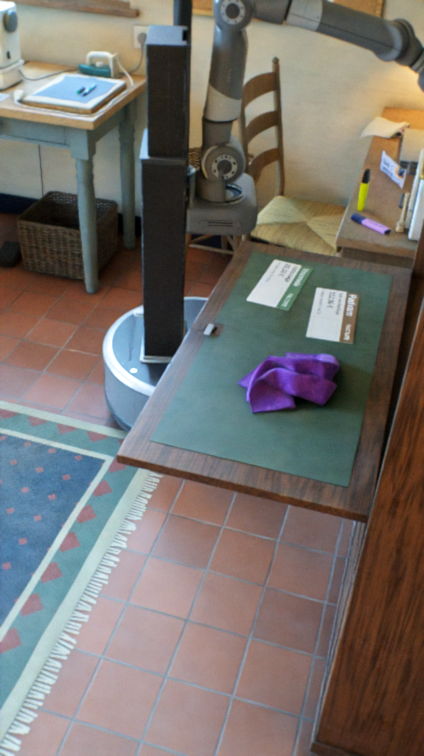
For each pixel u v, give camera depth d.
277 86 2.744
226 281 1.765
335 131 3.073
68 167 3.525
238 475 1.254
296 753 1.666
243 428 1.348
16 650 1.833
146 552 2.095
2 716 1.700
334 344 1.573
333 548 2.135
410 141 2.561
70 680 1.782
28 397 2.614
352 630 1.333
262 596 1.995
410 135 2.609
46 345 2.866
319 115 3.054
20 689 1.753
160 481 2.317
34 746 1.654
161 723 1.708
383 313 1.679
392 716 1.448
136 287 3.237
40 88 2.838
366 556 1.215
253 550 2.117
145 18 3.031
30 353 2.821
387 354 1.554
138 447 1.298
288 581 2.037
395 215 2.136
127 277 3.302
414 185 1.980
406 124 2.729
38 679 1.778
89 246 3.041
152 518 2.196
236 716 1.728
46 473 2.317
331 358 1.489
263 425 1.357
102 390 2.662
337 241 2.021
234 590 2.006
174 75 1.859
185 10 1.979
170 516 2.205
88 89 2.815
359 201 2.134
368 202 2.200
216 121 1.984
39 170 3.580
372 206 2.179
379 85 2.923
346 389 1.452
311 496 1.223
